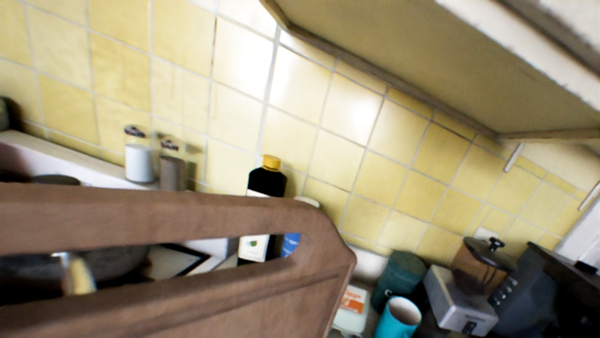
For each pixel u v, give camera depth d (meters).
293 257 0.131
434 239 0.580
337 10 0.254
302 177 0.487
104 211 0.056
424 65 0.299
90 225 0.055
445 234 0.575
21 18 0.332
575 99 0.192
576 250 0.604
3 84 0.369
